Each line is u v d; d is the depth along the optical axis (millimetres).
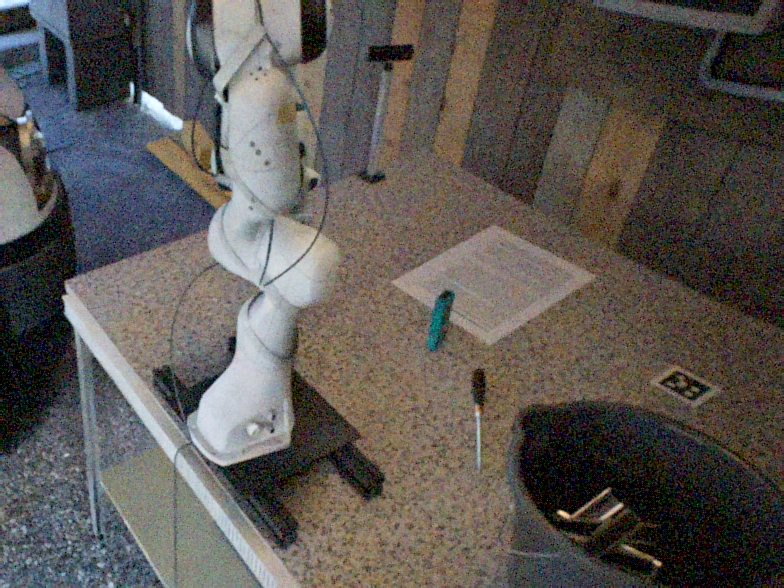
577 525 1285
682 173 2311
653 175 2375
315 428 1559
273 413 1485
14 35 5694
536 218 2194
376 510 1471
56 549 2555
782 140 2105
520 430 1250
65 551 2536
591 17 2385
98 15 4724
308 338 1843
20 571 2497
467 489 1503
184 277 2037
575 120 2526
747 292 2265
